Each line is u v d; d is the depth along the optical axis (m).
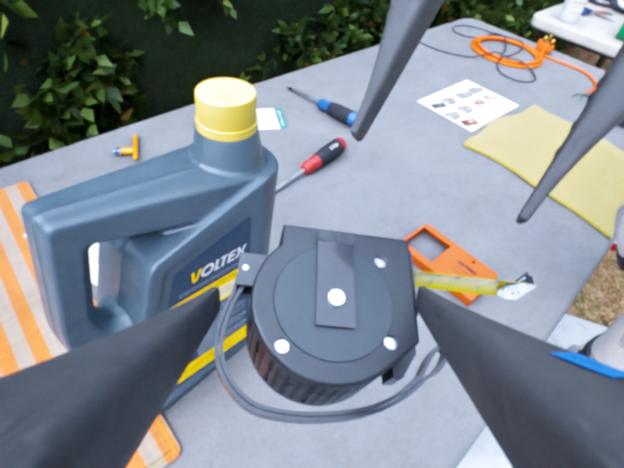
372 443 0.414
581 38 1.431
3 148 0.885
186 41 1.043
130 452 0.089
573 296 0.576
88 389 0.079
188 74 1.103
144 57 0.991
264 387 0.443
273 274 0.161
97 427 0.076
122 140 0.722
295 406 0.432
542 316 0.546
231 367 0.455
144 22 0.943
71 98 0.916
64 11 0.818
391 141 0.805
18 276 0.503
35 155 0.883
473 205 0.693
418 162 0.764
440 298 0.149
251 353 0.173
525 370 0.087
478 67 1.106
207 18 1.047
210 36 1.083
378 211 0.659
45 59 0.842
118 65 0.958
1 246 0.532
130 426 0.089
